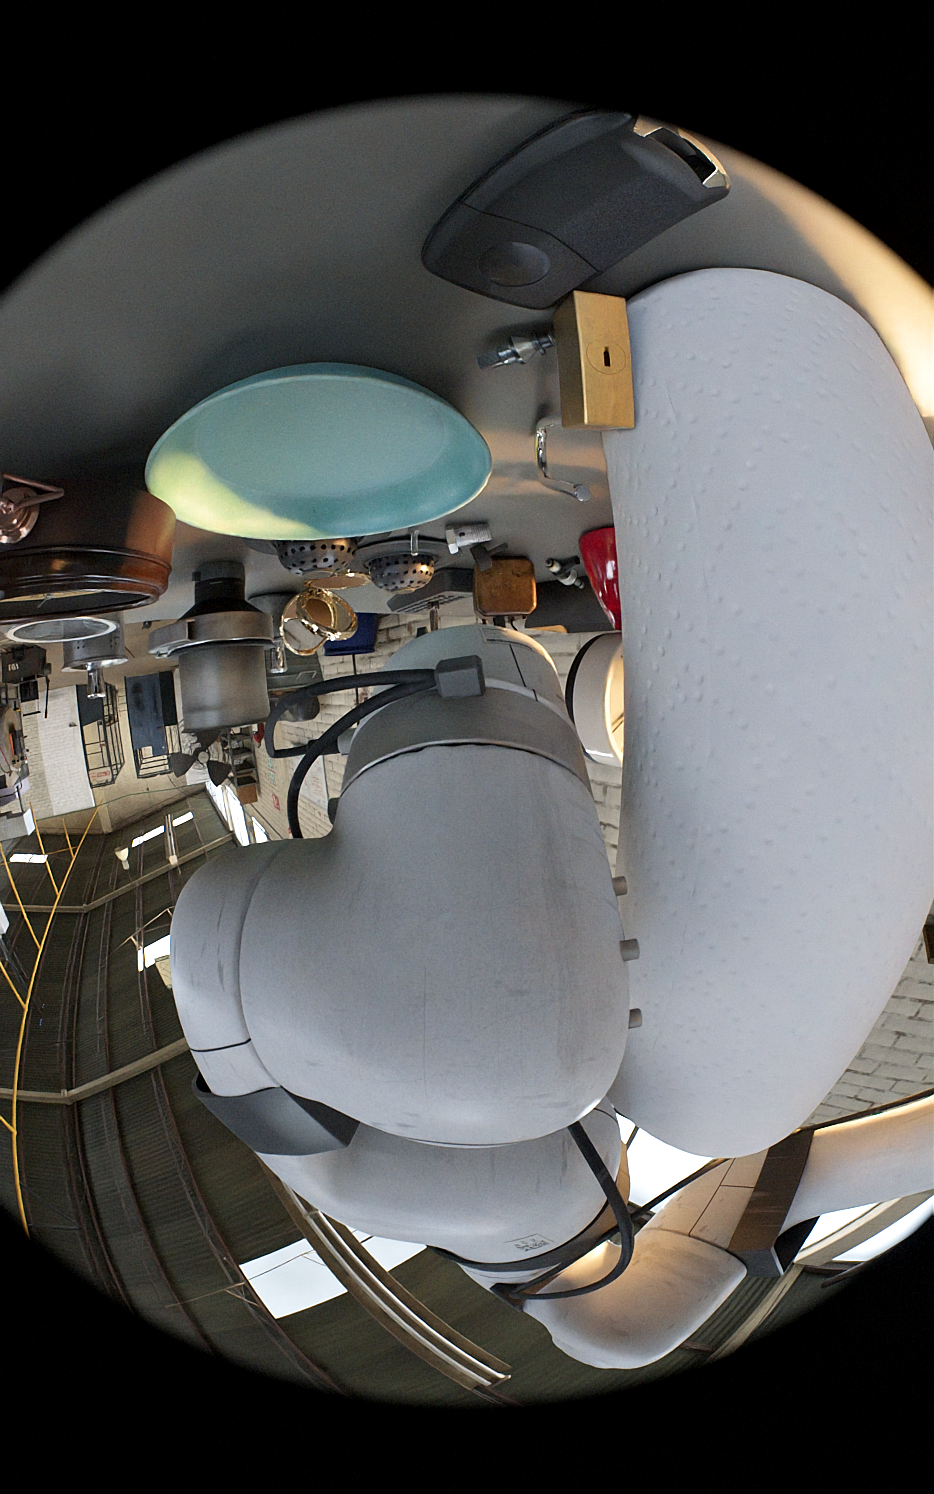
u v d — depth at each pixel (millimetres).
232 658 284
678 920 94
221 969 68
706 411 60
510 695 108
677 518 77
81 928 6670
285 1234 1619
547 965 62
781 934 70
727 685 76
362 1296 747
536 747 98
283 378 71
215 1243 1252
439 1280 1291
